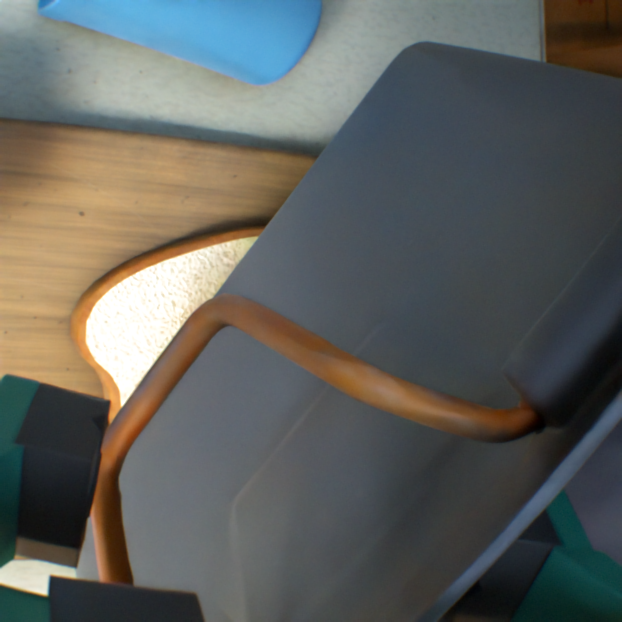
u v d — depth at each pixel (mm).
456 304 139
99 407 102
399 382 91
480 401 117
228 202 342
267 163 348
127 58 328
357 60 381
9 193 297
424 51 193
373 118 196
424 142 175
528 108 148
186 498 176
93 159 312
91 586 61
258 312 105
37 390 100
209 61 314
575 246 121
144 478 195
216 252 328
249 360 185
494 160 151
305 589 124
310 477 142
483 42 417
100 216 316
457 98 170
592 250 117
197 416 191
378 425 135
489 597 103
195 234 336
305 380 164
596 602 93
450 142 166
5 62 303
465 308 136
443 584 95
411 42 395
